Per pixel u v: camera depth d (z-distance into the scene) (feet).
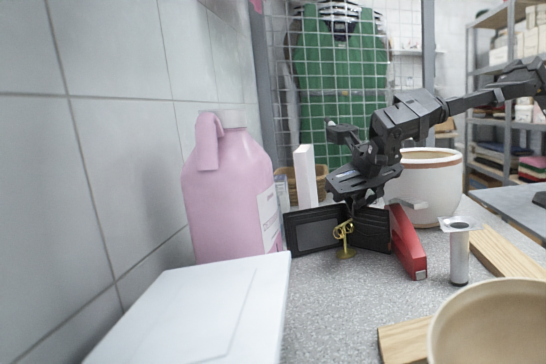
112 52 1.091
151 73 1.330
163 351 0.685
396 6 10.900
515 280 0.951
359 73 4.220
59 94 0.861
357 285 1.516
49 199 0.809
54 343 0.786
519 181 7.773
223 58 2.256
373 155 1.572
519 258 1.638
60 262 0.826
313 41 3.942
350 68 4.157
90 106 0.975
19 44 0.752
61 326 0.811
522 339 0.951
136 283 1.132
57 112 0.851
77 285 0.874
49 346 0.772
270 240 1.455
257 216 1.351
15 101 0.734
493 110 9.427
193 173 1.202
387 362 0.970
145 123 1.266
